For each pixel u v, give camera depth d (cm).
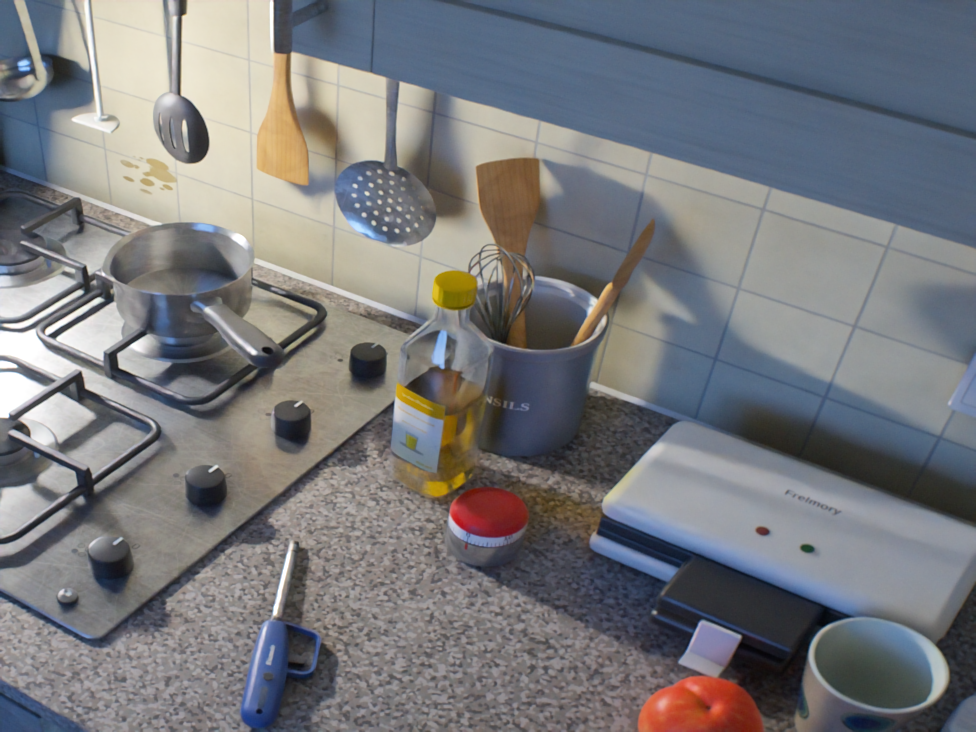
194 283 142.2
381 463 126.1
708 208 113.5
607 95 74.1
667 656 106.5
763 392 122.2
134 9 139.6
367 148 132.7
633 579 113.5
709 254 116.4
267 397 133.5
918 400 112.5
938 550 103.7
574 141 117.5
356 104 129.9
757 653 102.0
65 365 138.2
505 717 102.2
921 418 113.4
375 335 141.2
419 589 113.3
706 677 97.4
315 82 131.2
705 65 69.7
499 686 104.7
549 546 116.9
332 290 148.7
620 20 71.6
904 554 103.5
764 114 69.1
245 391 134.3
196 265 144.4
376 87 127.0
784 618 101.3
